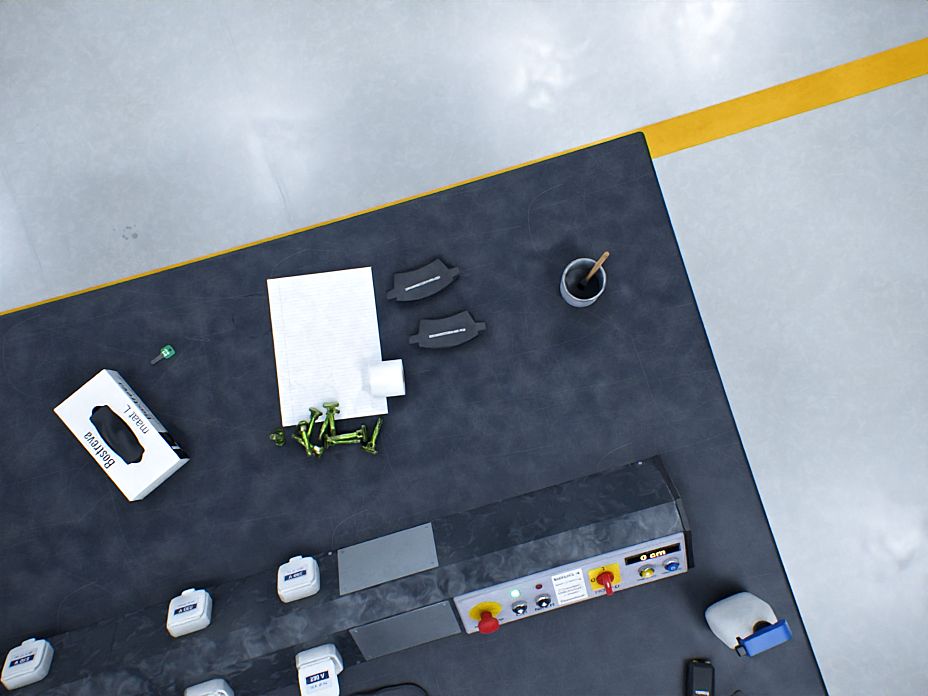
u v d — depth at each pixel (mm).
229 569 2073
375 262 2121
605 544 1948
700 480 2056
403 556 2002
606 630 2036
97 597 2077
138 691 1954
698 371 2076
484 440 2079
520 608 1983
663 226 2106
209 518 2084
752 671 2020
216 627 1977
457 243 2118
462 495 2070
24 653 2009
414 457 2080
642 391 2077
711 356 2079
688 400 2072
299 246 2129
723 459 2059
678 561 1988
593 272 2013
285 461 2089
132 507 2091
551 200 2120
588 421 2075
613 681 2027
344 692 2043
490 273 2110
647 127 3144
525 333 2096
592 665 2031
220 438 2098
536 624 2042
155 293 2131
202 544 2079
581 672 2030
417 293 2092
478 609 1981
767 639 1768
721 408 2068
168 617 1988
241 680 1997
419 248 2120
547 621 2041
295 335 2112
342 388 2098
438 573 1954
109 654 1992
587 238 2110
